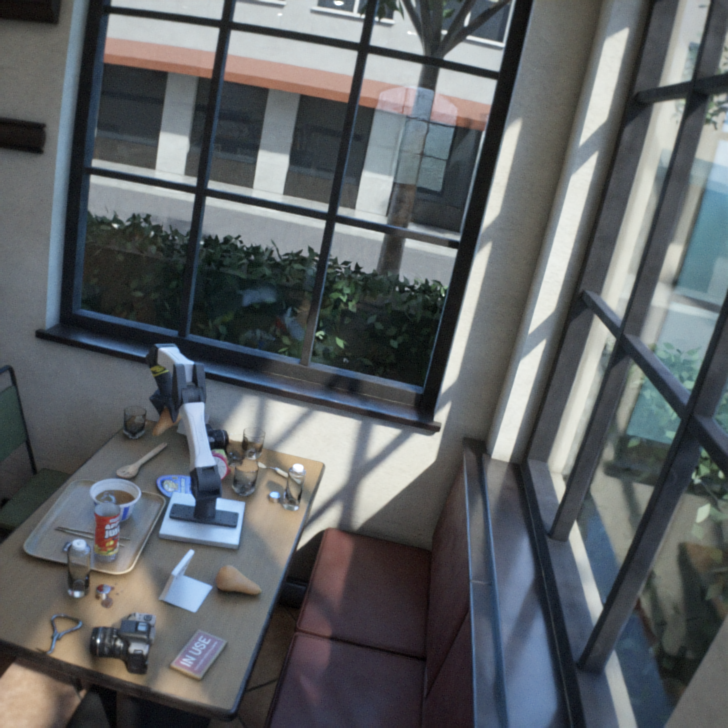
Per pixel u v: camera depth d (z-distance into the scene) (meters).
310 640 1.992
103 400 2.559
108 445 2.261
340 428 2.477
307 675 1.848
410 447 2.469
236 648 1.530
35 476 2.431
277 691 1.786
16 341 2.523
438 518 2.552
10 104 2.224
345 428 2.475
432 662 1.811
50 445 2.658
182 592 1.664
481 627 1.461
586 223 1.950
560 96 2.023
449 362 2.348
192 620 1.585
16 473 2.727
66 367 2.532
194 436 1.951
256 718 2.177
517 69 2.106
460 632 1.633
